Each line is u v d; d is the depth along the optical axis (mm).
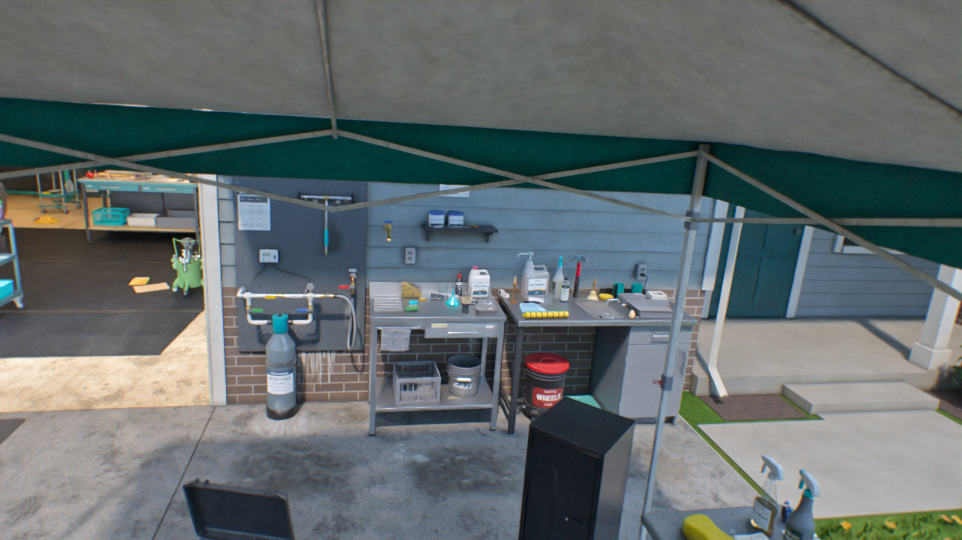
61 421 3985
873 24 791
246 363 4274
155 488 3387
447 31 1431
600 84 1784
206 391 4493
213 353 4198
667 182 2536
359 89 1757
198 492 2823
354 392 4488
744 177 2189
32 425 3920
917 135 1143
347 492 3456
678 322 2675
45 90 1851
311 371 4380
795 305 6524
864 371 5266
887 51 841
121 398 4318
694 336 4915
